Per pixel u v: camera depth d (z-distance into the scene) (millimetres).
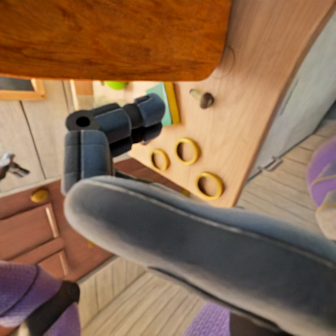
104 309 1617
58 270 1093
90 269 1296
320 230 1214
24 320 437
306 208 1218
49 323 428
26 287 412
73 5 188
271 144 551
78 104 692
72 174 82
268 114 343
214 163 454
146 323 1569
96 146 89
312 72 475
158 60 265
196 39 301
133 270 1692
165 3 248
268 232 53
